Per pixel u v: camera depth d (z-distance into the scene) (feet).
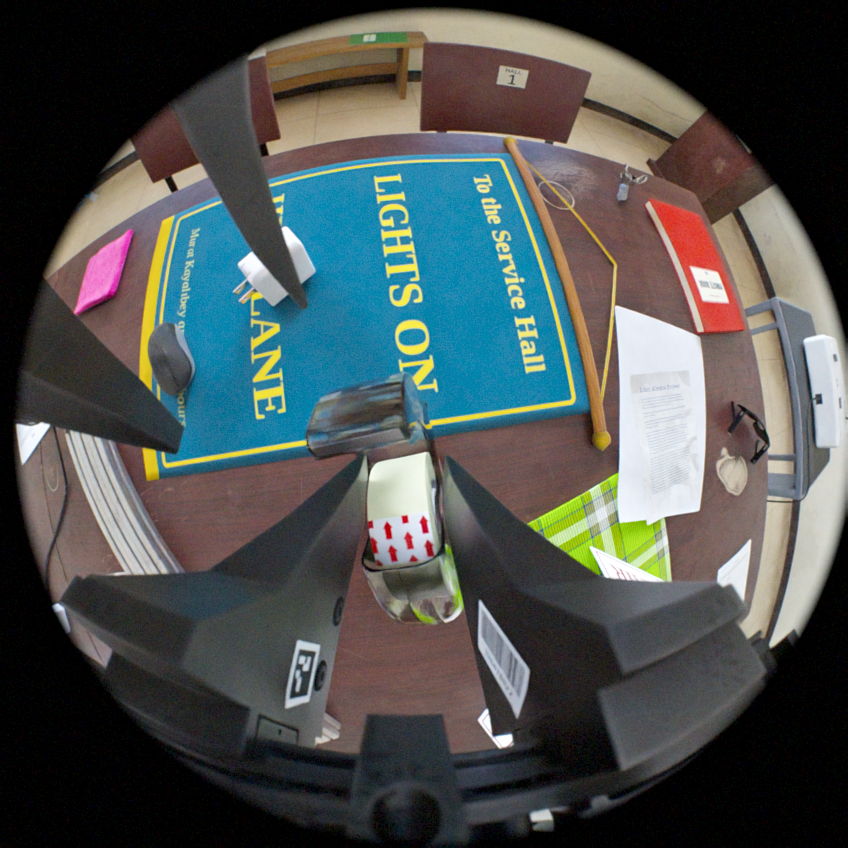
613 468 1.153
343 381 1.039
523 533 0.195
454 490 0.262
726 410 1.274
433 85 1.232
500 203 1.122
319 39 2.179
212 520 0.963
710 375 1.261
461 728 1.039
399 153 1.097
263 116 1.242
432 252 1.090
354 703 0.991
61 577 0.770
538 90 1.269
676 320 1.238
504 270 1.116
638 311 1.203
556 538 1.099
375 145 1.086
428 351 1.075
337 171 1.058
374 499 0.307
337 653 0.998
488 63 1.062
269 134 1.416
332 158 1.060
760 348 4.544
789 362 1.283
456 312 1.092
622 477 1.140
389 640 1.025
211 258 0.983
